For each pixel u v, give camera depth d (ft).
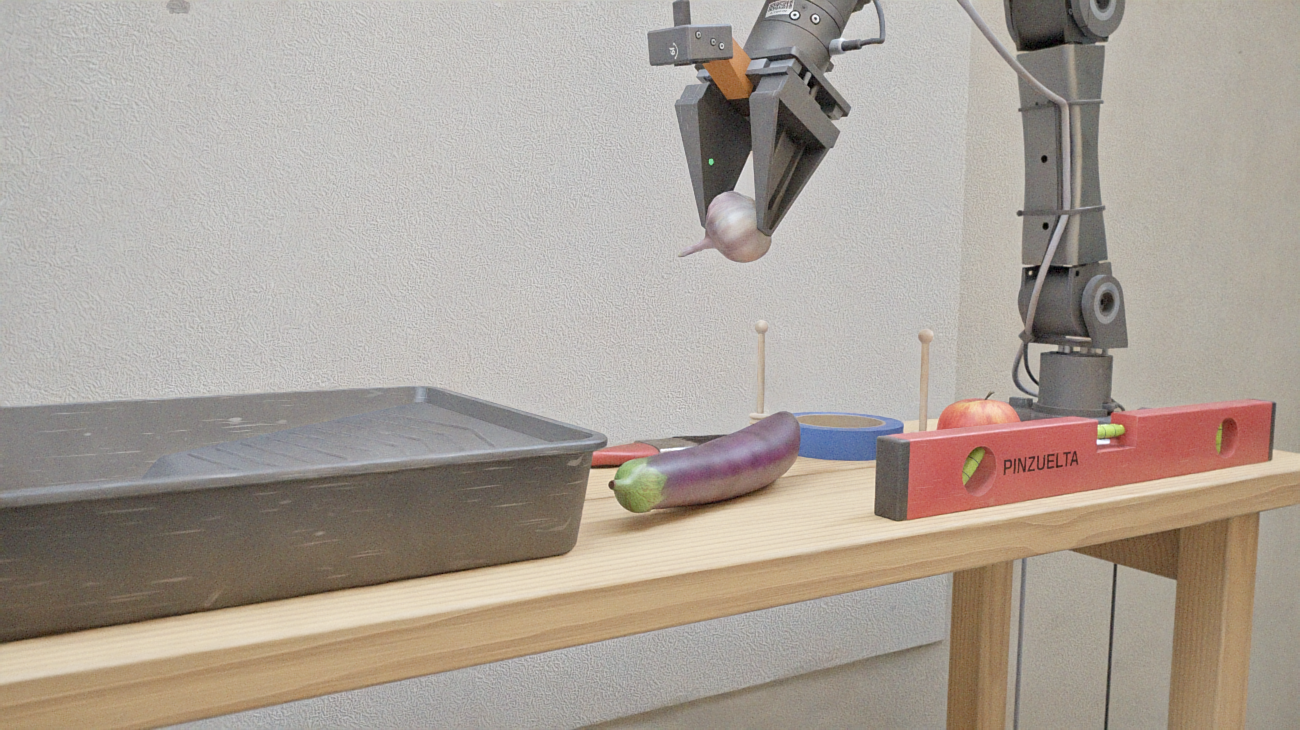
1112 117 4.366
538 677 3.171
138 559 1.474
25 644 1.407
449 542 1.739
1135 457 2.600
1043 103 3.068
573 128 3.071
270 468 1.543
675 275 3.301
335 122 2.715
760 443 2.368
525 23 2.964
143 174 2.493
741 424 3.489
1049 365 3.209
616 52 3.123
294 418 2.417
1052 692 4.493
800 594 1.958
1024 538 2.281
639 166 3.199
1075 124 3.016
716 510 2.244
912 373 3.883
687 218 3.306
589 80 3.085
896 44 3.700
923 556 2.121
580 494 1.870
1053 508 2.331
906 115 3.754
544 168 3.034
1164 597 4.869
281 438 2.304
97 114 2.432
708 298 3.375
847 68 3.593
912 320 3.859
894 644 3.958
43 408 2.142
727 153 2.568
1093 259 3.102
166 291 2.541
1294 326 5.254
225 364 2.626
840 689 3.839
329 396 2.463
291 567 1.598
